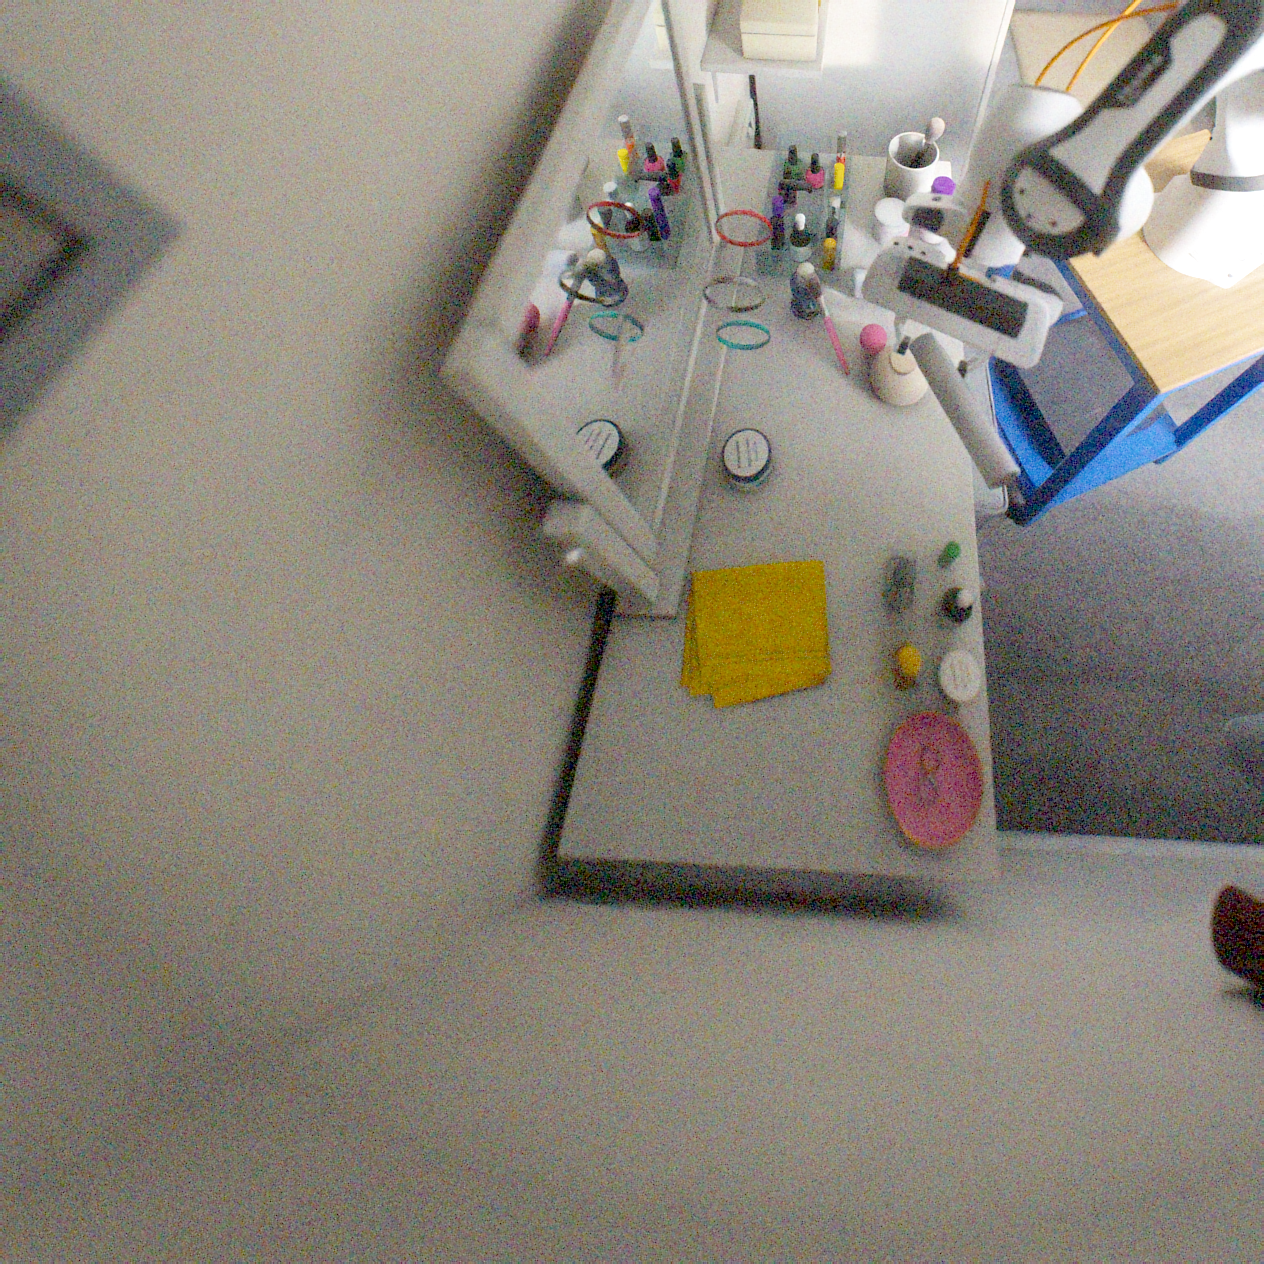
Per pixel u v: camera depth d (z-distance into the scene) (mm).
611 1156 255
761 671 711
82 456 223
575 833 632
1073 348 1538
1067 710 1308
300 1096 282
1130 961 534
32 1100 221
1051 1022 405
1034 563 1471
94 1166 233
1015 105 638
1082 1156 272
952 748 682
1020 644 1373
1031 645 1373
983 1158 267
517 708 566
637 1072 318
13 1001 214
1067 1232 228
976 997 438
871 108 1632
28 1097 220
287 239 300
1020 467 1471
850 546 800
